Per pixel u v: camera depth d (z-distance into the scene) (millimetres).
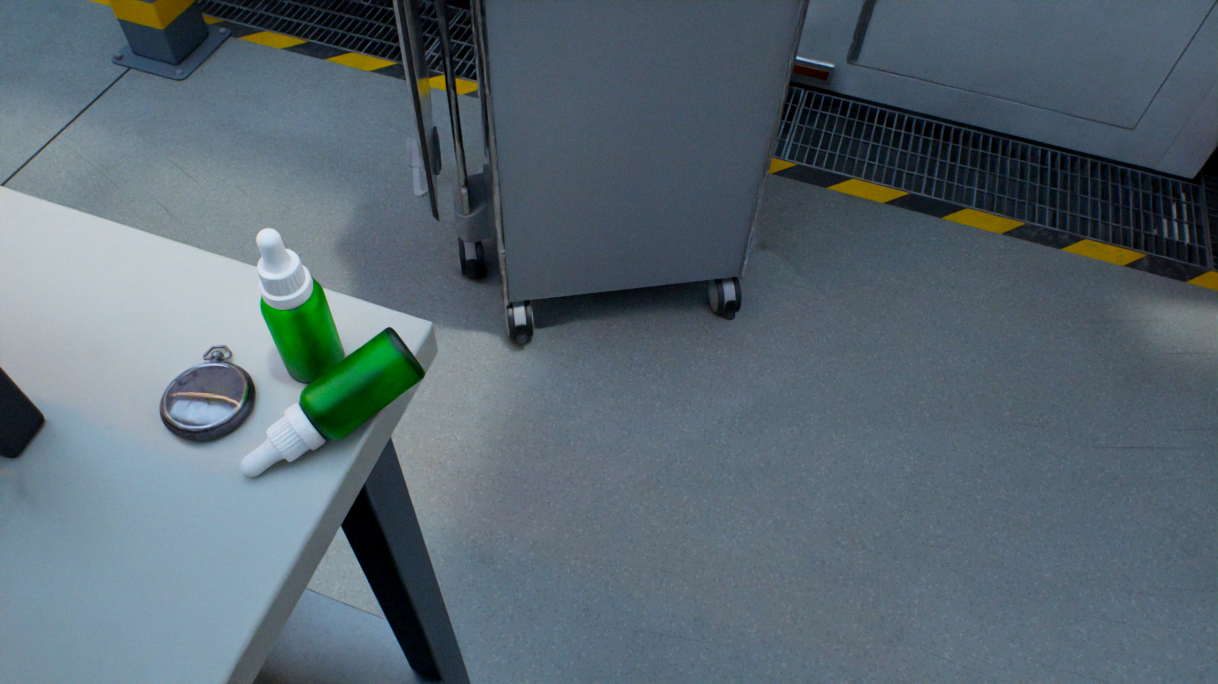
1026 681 1229
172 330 500
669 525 1361
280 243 411
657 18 1106
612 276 1494
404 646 846
